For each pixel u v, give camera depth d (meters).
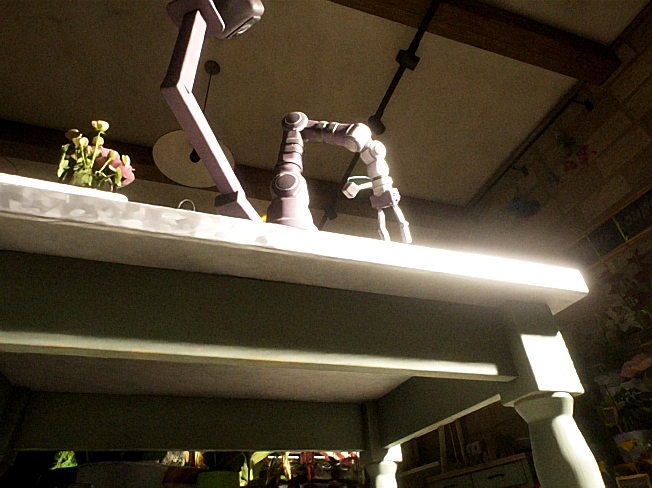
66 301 0.425
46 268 0.438
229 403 0.898
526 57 2.597
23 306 0.410
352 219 4.147
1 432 0.733
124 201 0.441
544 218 3.098
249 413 0.899
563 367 0.543
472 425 3.508
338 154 3.444
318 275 0.509
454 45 2.725
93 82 2.817
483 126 3.278
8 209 0.395
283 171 0.826
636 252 2.060
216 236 0.449
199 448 0.833
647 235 2.294
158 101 2.959
